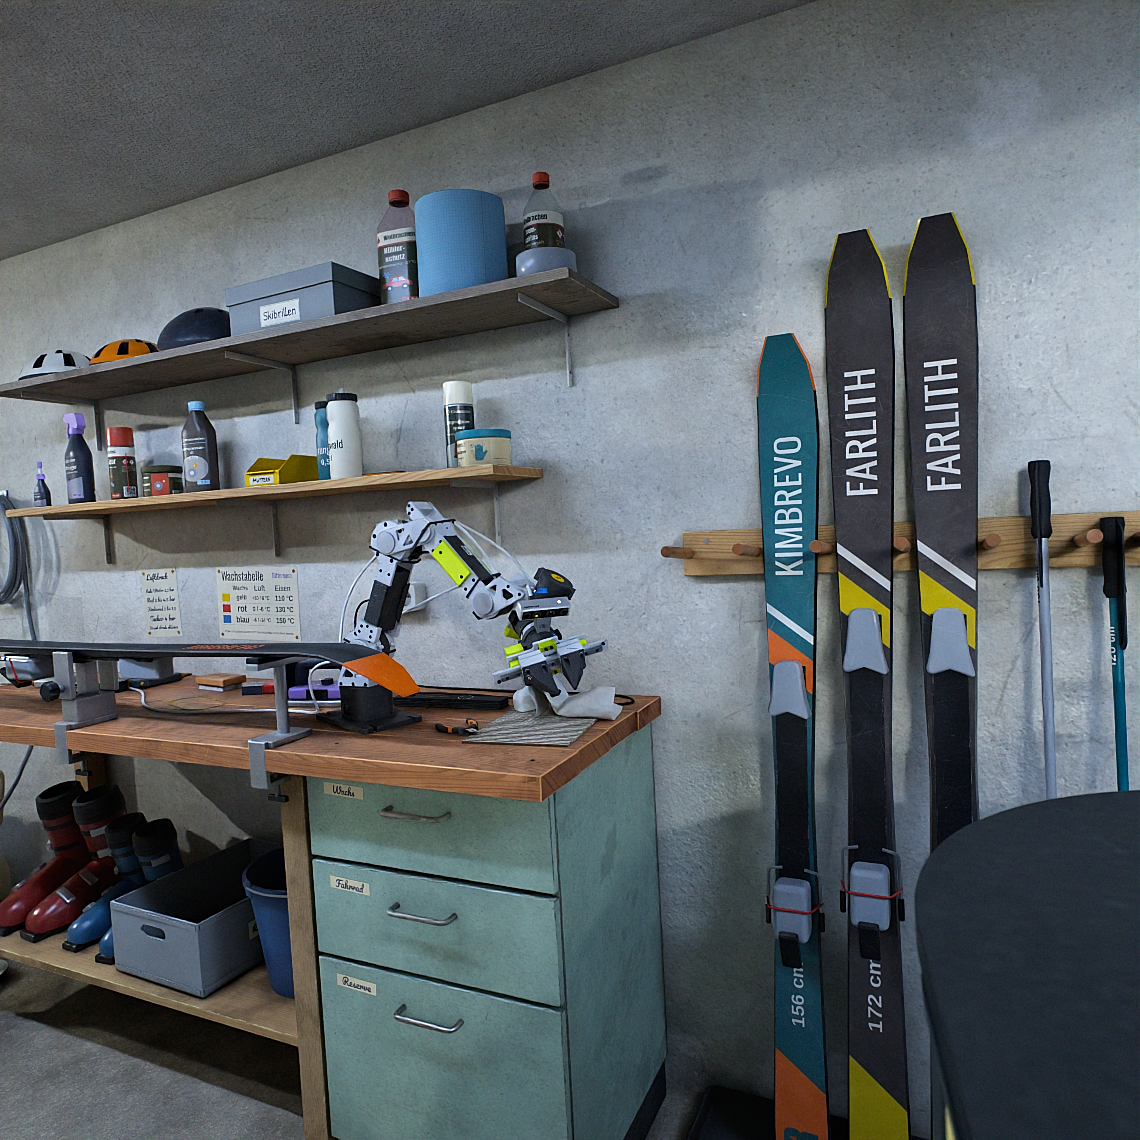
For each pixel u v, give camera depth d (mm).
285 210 2049
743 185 1558
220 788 2292
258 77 1627
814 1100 1465
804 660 1500
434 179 1854
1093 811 628
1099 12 1300
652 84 1621
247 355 1929
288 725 1502
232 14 1429
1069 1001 393
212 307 1985
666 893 1726
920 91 1417
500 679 1337
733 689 1633
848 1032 1431
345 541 2037
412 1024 1374
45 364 2171
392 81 1667
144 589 2371
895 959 1397
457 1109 1388
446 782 1271
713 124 1575
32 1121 1747
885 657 1424
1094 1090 333
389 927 1426
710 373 1610
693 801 1686
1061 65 1326
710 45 1567
